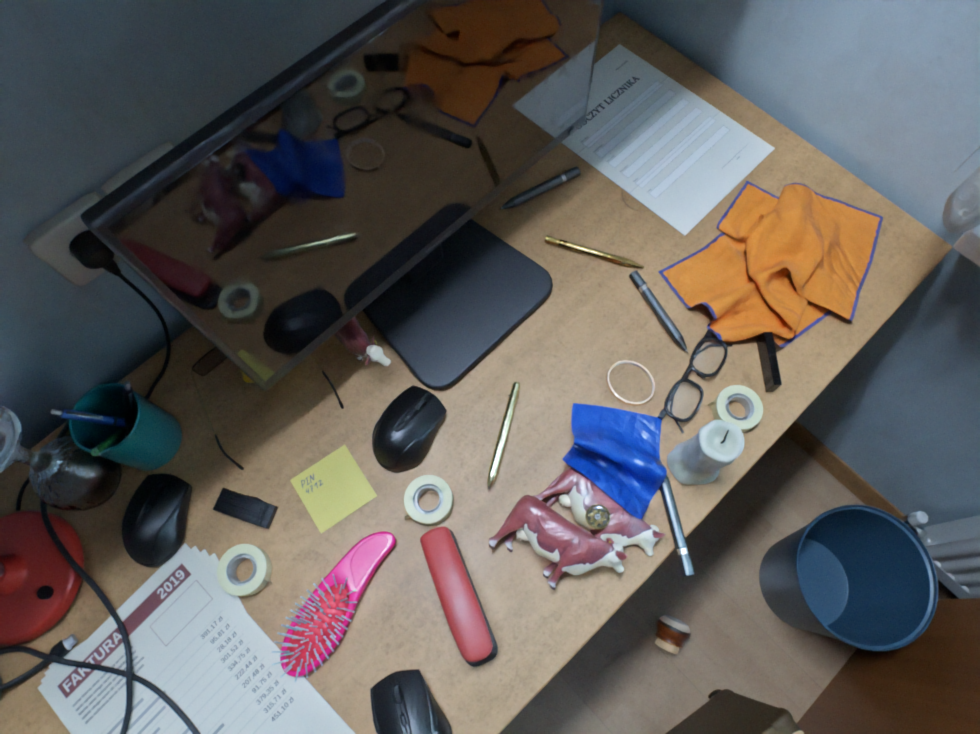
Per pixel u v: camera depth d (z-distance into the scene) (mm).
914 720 979
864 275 821
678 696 1302
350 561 690
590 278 830
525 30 559
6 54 483
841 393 1262
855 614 1300
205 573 702
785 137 908
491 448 750
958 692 946
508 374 784
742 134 911
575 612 681
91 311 723
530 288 811
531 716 1296
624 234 854
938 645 1089
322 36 684
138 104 590
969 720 878
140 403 677
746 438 746
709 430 636
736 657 1326
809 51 831
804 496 1447
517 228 862
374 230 602
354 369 791
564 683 1317
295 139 449
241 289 518
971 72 696
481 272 822
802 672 1312
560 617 679
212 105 648
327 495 733
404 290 815
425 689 639
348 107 466
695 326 801
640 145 907
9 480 749
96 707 653
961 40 682
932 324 974
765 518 1431
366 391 780
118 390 699
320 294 608
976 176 604
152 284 444
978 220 620
